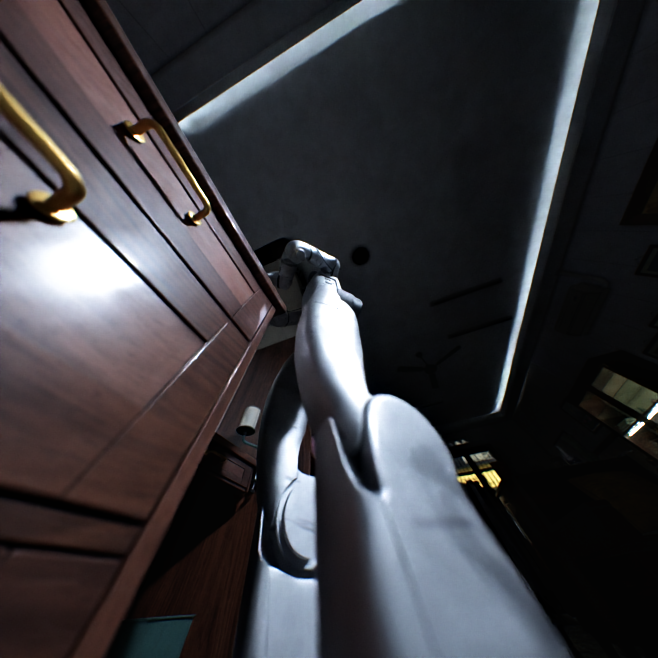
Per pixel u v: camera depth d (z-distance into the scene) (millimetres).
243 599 188
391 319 3270
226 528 873
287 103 1807
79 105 175
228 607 667
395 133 1960
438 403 4699
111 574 100
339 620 71
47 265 121
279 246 4715
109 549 104
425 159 2089
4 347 94
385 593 66
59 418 102
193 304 221
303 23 1434
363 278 2831
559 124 1977
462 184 2233
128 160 206
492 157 2105
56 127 150
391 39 1626
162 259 202
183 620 570
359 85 1765
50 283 119
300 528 219
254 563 199
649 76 1544
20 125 105
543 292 2853
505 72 1760
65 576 88
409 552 76
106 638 92
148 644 490
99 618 92
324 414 143
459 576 76
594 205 2114
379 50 1656
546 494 1284
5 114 102
